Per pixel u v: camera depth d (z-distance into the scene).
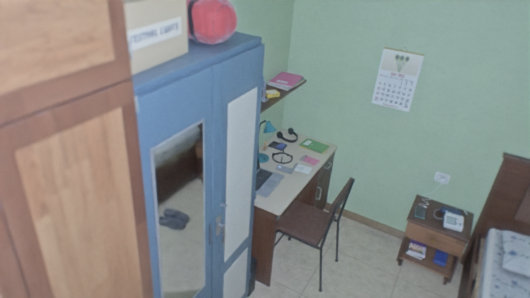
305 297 3.110
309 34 3.398
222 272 2.422
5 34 0.853
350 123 3.537
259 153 3.425
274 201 2.886
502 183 3.058
